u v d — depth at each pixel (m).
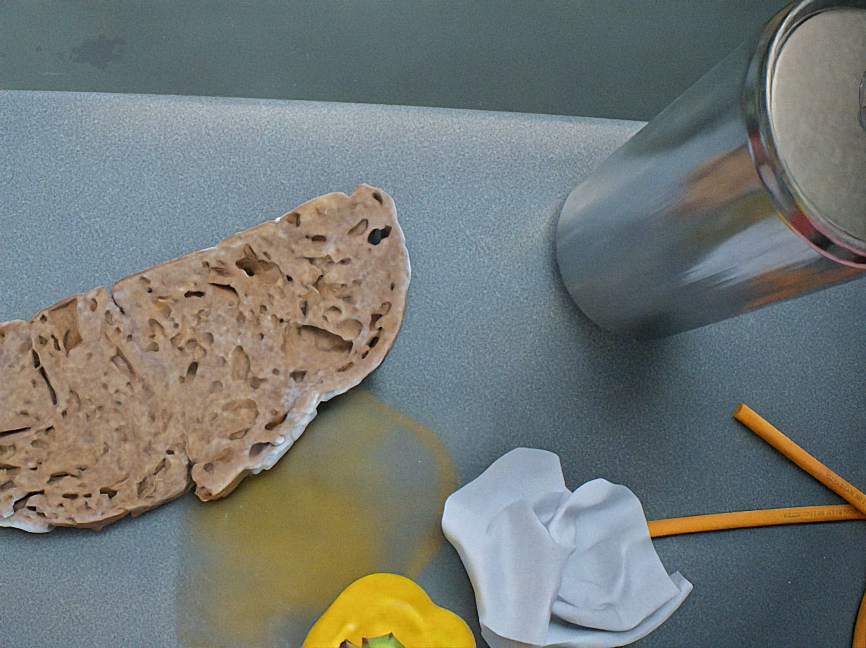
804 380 0.337
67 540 0.328
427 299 0.342
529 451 0.321
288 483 0.331
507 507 0.322
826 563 0.325
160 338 0.326
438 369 0.338
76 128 0.352
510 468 0.326
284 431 0.317
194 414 0.321
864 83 0.184
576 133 0.352
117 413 0.322
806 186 0.192
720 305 0.255
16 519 0.315
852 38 0.198
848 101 0.195
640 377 0.337
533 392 0.337
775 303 0.244
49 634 0.323
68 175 0.349
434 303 0.342
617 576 0.310
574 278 0.323
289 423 0.318
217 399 0.322
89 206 0.347
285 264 0.330
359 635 0.273
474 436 0.334
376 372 0.338
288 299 0.328
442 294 0.342
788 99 0.195
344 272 0.329
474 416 0.335
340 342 0.329
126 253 0.345
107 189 0.348
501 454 0.333
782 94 0.195
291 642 0.322
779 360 0.338
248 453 0.318
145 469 0.318
